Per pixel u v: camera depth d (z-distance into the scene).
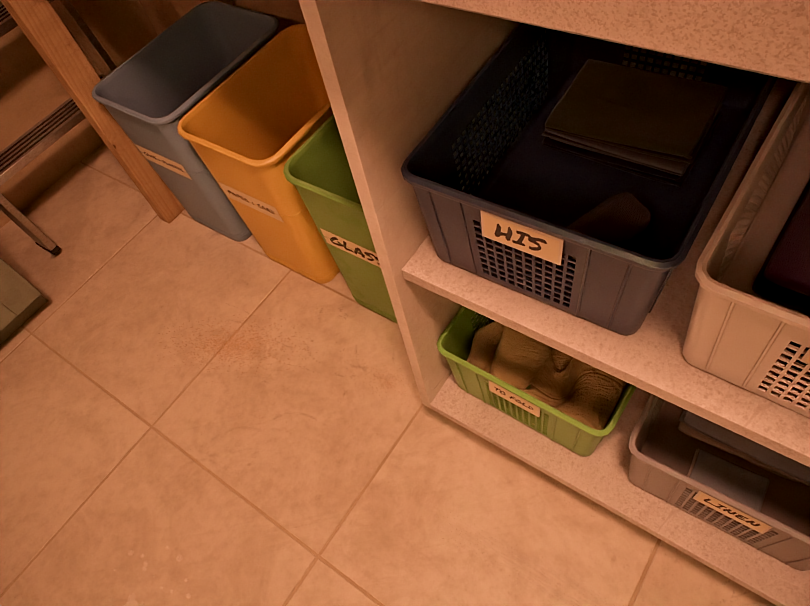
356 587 0.978
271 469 1.116
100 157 1.751
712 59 0.249
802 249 0.574
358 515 1.041
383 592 0.966
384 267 0.699
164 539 1.076
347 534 1.026
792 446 0.526
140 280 1.446
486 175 0.746
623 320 0.583
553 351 0.974
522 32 0.692
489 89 0.676
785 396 0.547
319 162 1.046
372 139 0.555
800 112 0.632
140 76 1.287
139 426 1.217
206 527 1.076
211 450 1.160
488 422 0.972
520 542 0.972
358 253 1.057
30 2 1.079
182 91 1.383
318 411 1.167
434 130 0.614
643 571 0.921
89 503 1.141
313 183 1.054
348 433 1.131
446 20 0.576
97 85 1.220
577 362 0.955
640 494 0.871
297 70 1.284
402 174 0.589
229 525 1.070
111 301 1.424
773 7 0.221
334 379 1.201
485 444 1.074
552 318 0.639
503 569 0.954
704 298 0.487
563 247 0.539
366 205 0.611
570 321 0.633
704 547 0.819
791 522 0.815
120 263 1.490
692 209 0.682
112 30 1.678
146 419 1.224
